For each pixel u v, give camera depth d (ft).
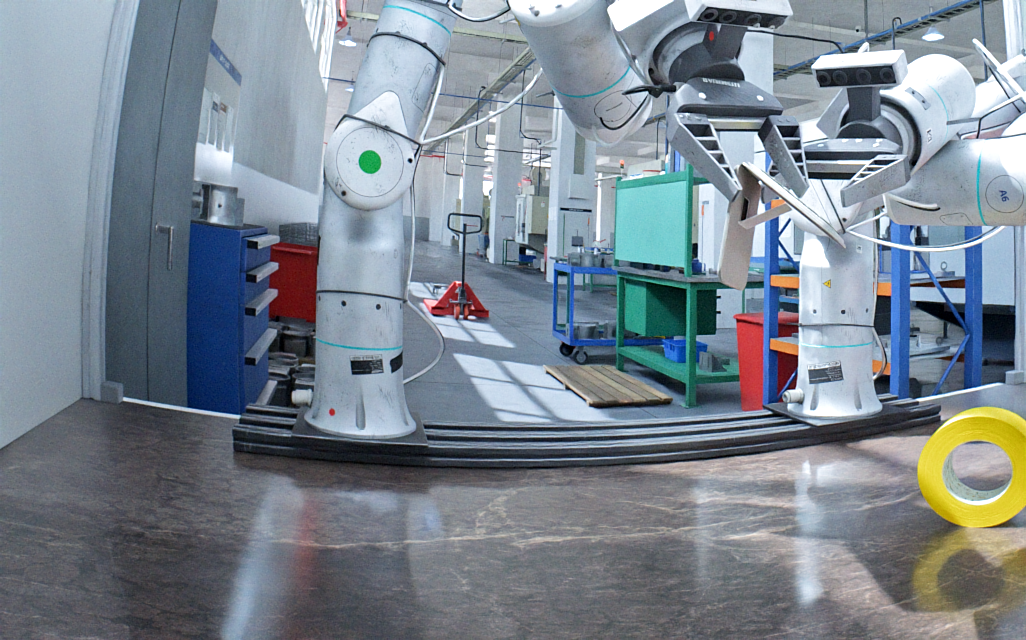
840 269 3.987
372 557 1.747
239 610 1.229
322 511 2.005
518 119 77.460
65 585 1.022
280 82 22.456
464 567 1.811
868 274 4.054
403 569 1.713
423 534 2.006
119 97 2.896
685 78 2.179
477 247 95.542
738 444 3.408
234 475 2.103
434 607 1.519
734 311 29.251
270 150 21.194
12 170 1.900
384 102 2.976
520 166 76.247
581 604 1.675
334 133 2.836
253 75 16.976
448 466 2.775
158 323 4.559
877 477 2.954
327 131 136.290
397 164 2.922
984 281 16.618
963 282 11.241
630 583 1.848
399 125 2.979
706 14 2.073
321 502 2.082
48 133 2.224
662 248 16.592
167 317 4.834
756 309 26.157
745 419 3.850
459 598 1.601
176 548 1.424
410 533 1.993
